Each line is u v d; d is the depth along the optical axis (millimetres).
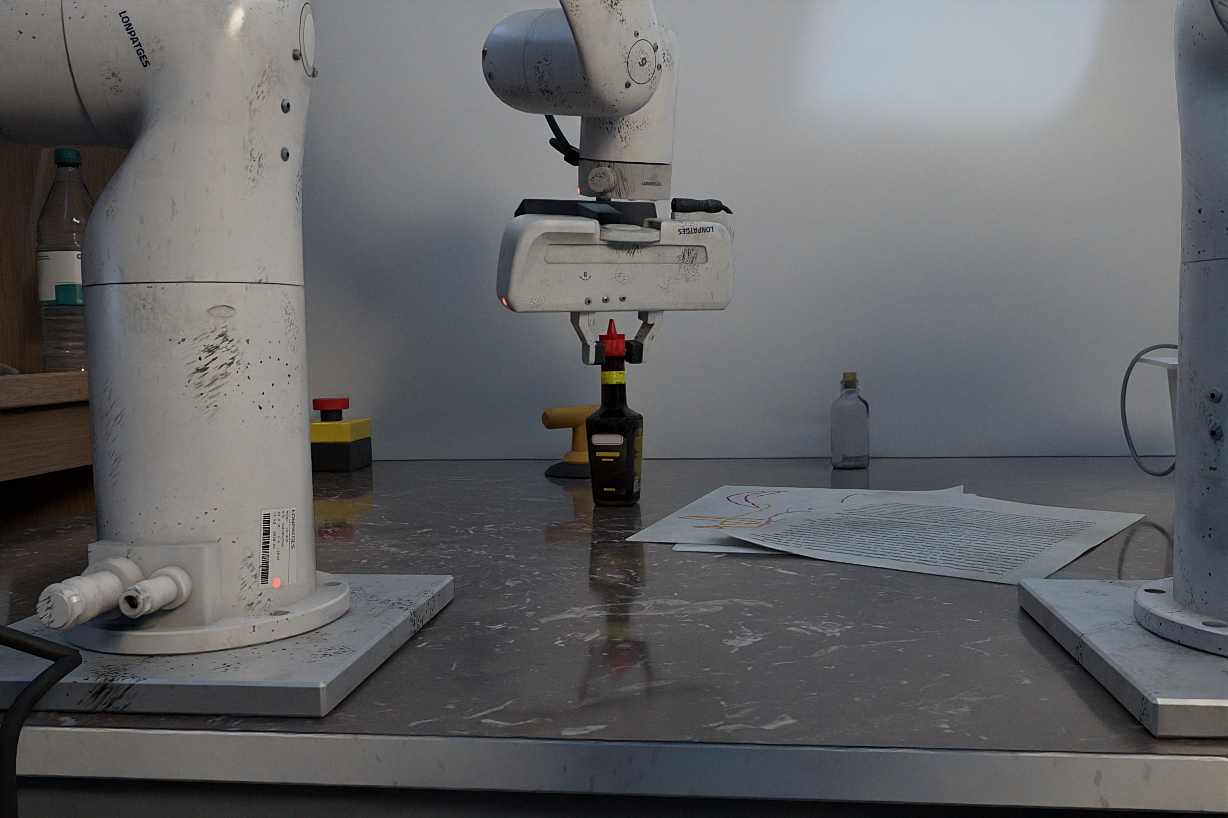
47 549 752
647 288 869
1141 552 674
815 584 604
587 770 380
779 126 1188
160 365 447
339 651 442
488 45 779
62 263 1405
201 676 412
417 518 853
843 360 1200
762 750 372
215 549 454
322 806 403
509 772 383
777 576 626
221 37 439
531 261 823
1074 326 1169
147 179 441
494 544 740
